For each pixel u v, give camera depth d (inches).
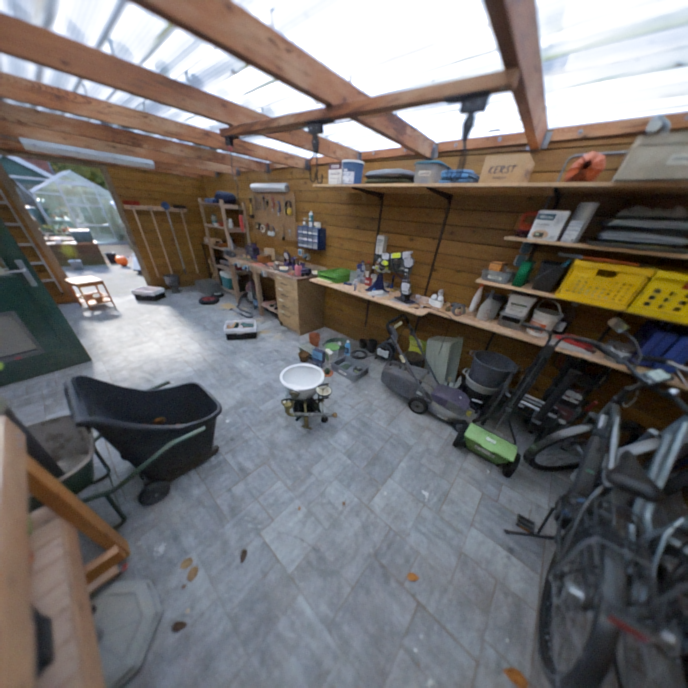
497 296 84.21
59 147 103.67
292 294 134.24
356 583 50.00
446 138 81.67
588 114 57.40
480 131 71.29
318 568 51.64
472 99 37.50
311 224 129.19
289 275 131.55
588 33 34.96
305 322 145.38
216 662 40.08
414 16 32.98
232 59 46.78
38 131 98.87
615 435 46.41
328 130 81.15
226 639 42.28
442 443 83.36
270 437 80.25
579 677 30.00
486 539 58.77
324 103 48.47
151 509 59.09
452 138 80.74
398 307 90.19
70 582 31.87
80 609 30.78
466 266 90.97
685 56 37.59
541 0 29.51
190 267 211.04
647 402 72.55
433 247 96.18
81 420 42.42
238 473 68.67
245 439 78.86
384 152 93.71
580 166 51.47
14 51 39.09
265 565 51.41
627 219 51.79
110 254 266.09
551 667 37.29
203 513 59.17
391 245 107.85
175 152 107.13
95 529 42.77
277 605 46.38
